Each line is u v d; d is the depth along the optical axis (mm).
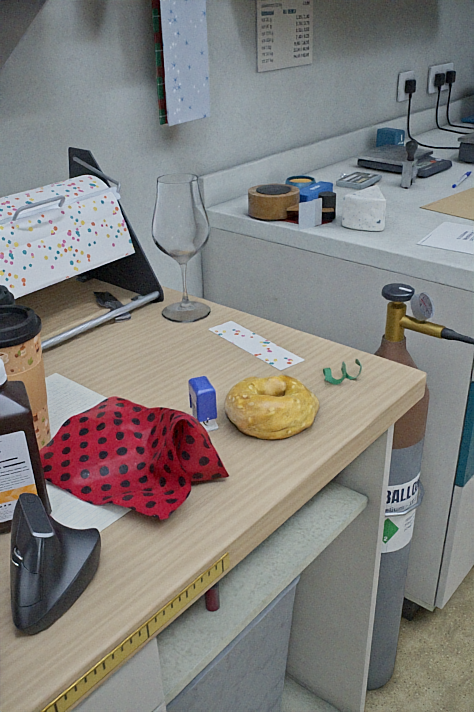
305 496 772
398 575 1358
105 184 1112
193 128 1505
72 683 549
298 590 1304
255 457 792
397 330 1150
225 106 1562
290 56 1679
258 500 726
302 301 1499
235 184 1637
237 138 1625
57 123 1240
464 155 1895
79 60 1236
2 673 547
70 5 1188
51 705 534
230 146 1614
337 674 1328
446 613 1698
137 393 921
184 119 1372
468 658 1581
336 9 1772
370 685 1502
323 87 1827
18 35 1016
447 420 1374
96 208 1082
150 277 1168
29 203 1019
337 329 1466
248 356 1002
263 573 956
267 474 764
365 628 1220
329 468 799
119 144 1363
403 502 1263
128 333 1078
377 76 2016
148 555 660
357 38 1882
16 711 517
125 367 983
